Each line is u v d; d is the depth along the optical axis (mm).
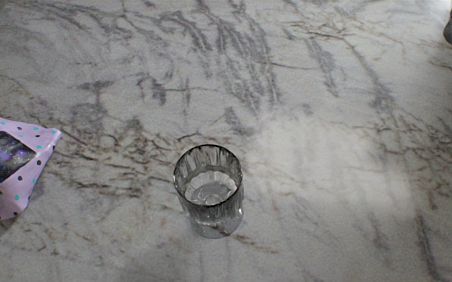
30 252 617
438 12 799
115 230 629
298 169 662
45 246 621
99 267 604
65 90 748
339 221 621
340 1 817
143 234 625
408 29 780
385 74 735
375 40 770
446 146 667
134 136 700
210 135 695
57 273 602
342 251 601
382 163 660
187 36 790
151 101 729
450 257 586
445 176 644
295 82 734
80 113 724
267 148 680
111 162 680
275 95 724
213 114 712
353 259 595
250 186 652
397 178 647
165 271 599
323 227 618
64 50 790
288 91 726
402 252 595
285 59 757
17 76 769
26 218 642
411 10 802
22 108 735
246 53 766
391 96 714
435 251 592
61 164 682
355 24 789
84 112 725
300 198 640
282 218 628
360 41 770
